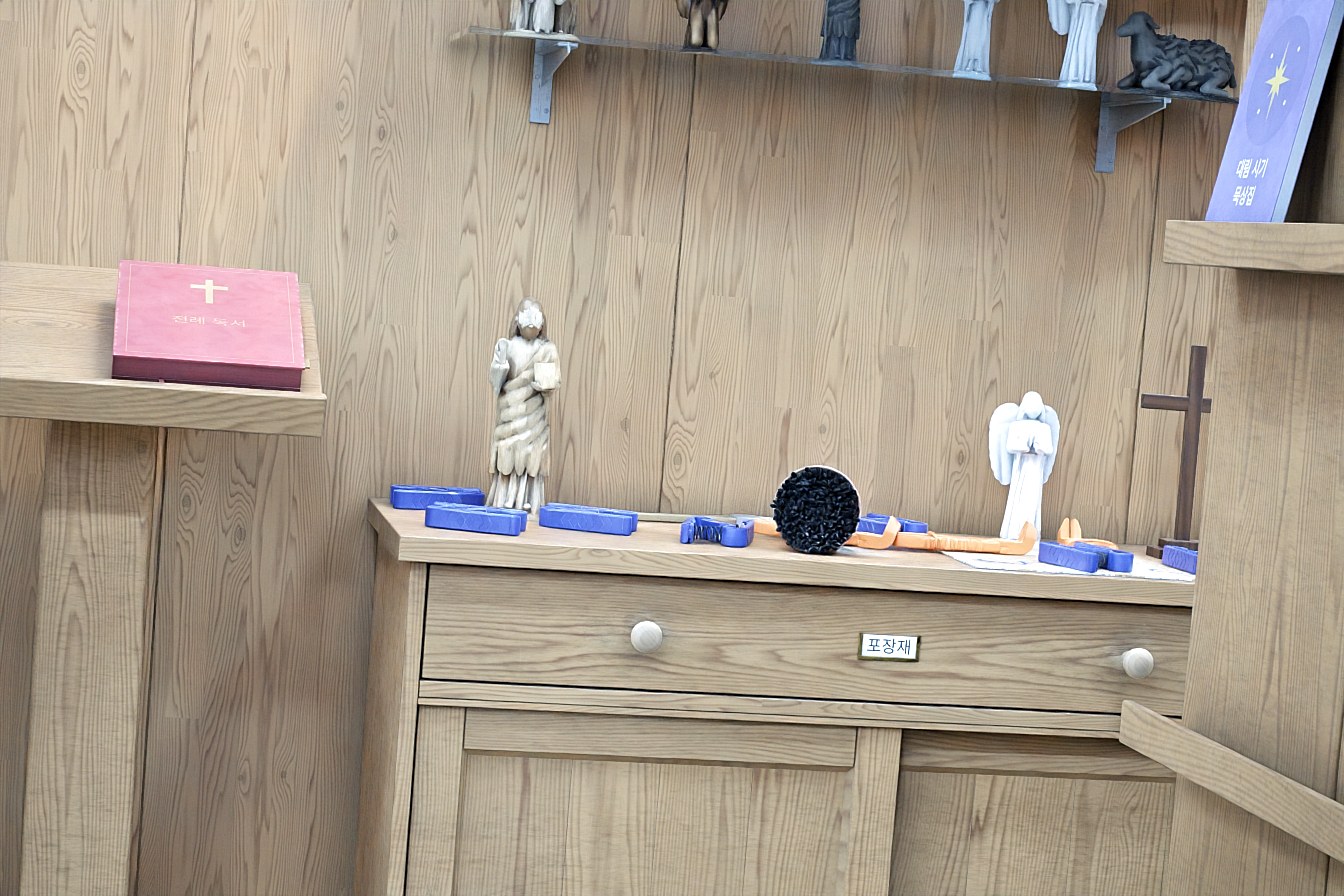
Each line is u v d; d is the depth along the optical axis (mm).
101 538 3236
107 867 3267
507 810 3256
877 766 3320
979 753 3365
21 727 3544
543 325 3450
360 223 3567
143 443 3236
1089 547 3431
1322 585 1902
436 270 3589
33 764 3243
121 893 3273
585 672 3242
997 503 3743
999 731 3335
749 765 3298
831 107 3661
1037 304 3731
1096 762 3392
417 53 3562
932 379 3714
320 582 3595
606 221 3622
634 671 3252
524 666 3229
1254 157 1977
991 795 3381
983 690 3327
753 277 3661
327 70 3545
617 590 3241
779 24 3640
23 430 3515
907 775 3361
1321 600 1902
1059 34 3706
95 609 3241
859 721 3304
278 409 3115
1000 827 3386
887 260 3690
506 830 3257
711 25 3486
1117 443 3765
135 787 3575
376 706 3467
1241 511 2046
